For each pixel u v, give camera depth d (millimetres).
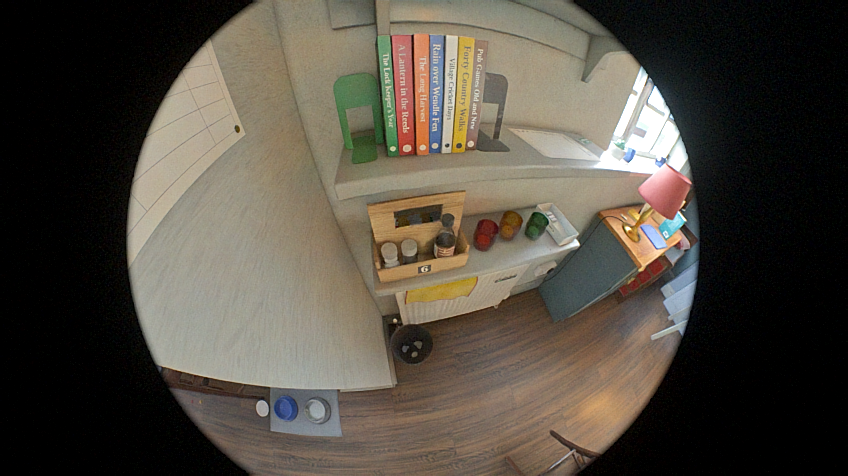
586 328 1162
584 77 294
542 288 1389
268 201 221
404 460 730
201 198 108
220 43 90
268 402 893
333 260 484
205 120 101
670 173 385
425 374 1103
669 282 1138
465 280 805
